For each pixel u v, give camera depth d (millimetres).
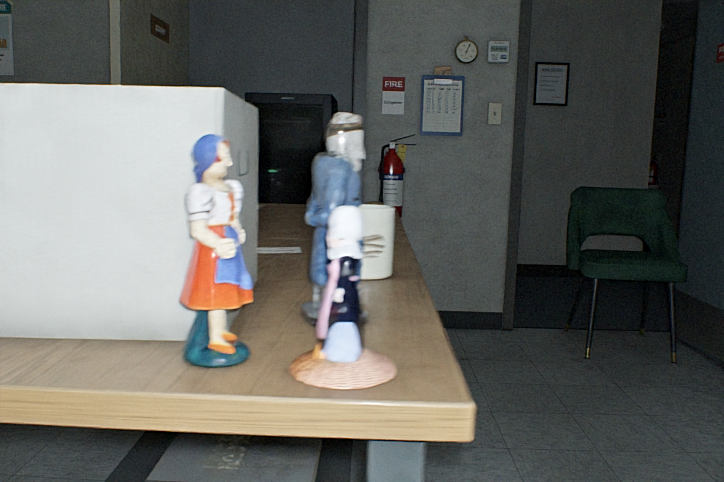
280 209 2064
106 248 621
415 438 502
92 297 628
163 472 1369
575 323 3696
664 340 3381
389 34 3314
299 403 500
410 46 3321
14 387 505
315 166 712
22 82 3390
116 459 1935
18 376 524
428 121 3330
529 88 4910
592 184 5003
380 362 555
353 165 708
